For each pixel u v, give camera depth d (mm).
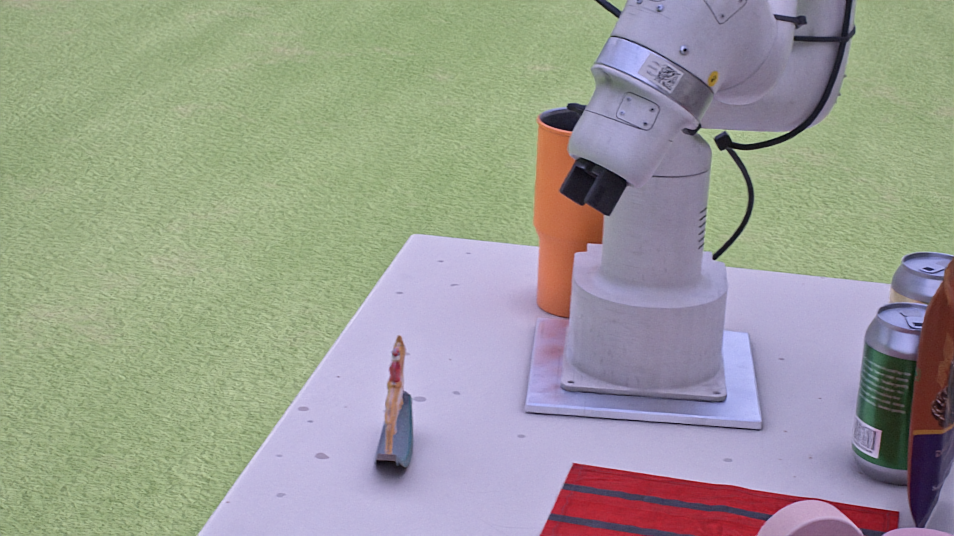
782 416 1460
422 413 1437
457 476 1338
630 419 1440
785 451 1401
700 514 1297
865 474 1370
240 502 1287
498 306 1655
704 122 1421
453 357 1543
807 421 1454
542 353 1537
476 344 1571
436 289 1688
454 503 1299
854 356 1582
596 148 1174
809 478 1360
